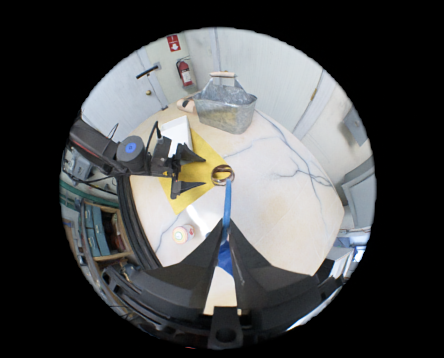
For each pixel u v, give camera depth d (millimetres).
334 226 207
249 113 289
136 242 231
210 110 312
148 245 252
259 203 283
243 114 275
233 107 252
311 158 316
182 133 322
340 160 230
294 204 269
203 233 270
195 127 410
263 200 284
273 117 502
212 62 365
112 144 123
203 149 358
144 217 297
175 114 480
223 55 256
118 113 433
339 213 217
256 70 275
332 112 127
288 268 203
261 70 255
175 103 550
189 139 334
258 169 317
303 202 266
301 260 203
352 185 147
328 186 267
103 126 370
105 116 316
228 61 302
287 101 327
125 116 530
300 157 320
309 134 356
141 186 338
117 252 745
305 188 280
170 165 202
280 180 299
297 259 208
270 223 261
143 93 480
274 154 331
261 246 243
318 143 332
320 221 233
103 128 385
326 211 238
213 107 291
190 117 445
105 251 413
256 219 269
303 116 313
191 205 298
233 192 300
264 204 280
